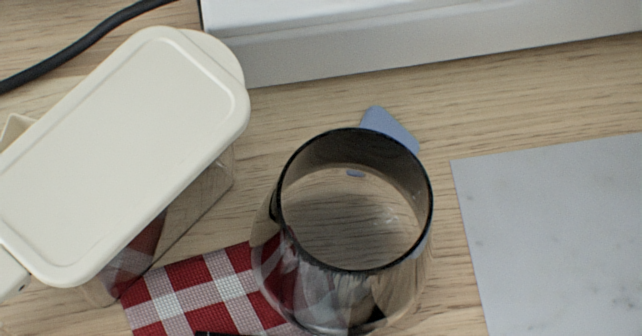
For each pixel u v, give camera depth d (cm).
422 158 53.6
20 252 41.8
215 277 51.5
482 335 50.7
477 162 53.4
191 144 43.5
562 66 55.2
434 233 52.3
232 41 48.3
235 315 50.9
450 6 48.7
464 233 52.3
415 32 50.2
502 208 52.7
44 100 54.5
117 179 43.0
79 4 56.3
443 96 54.7
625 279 51.5
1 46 55.5
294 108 54.4
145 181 42.9
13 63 55.2
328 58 51.4
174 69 44.6
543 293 51.3
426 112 54.4
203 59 44.6
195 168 43.1
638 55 55.4
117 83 44.4
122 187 42.9
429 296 51.3
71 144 43.5
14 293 42.5
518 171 53.3
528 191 53.0
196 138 43.6
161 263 51.8
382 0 46.9
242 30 47.1
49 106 54.4
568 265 51.7
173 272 51.5
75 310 51.0
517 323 50.8
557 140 53.9
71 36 55.7
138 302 51.1
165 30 45.0
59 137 43.6
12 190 42.8
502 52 55.4
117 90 44.3
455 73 55.1
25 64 55.2
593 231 52.3
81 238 42.2
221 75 44.4
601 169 53.3
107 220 42.4
